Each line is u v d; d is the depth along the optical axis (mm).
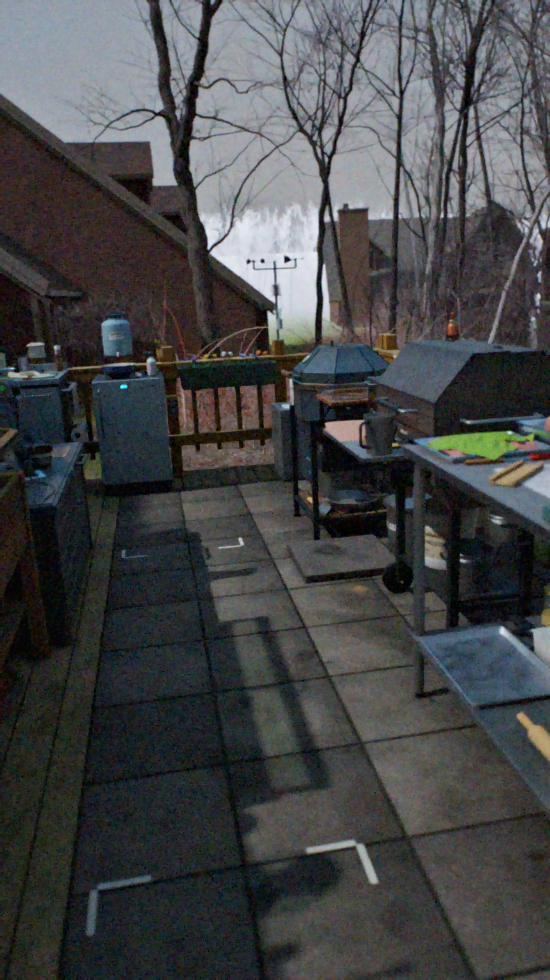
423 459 2183
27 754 2330
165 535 4417
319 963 1556
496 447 2134
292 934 1630
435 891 1730
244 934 1636
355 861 1831
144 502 5155
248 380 5652
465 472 1980
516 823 1932
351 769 2184
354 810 2011
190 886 1778
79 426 5369
